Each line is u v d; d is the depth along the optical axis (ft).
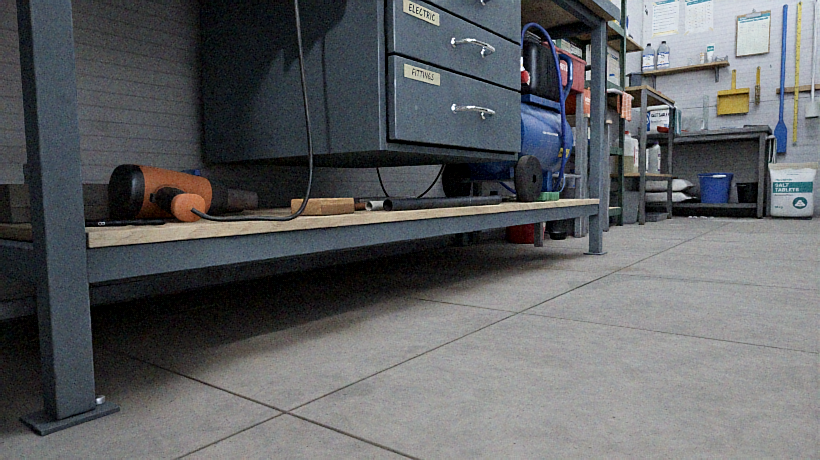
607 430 1.820
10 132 3.581
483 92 4.148
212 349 2.834
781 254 6.355
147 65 4.289
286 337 3.047
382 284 4.726
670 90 15.373
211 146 4.373
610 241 8.188
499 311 3.614
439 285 4.634
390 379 2.343
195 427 1.892
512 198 6.920
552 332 3.068
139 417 1.984
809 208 12.705
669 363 2.500
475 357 2.632
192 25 4.581
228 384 2.312
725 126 14.619
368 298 4.119
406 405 2.057
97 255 2.011
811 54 13.398
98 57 3.998
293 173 5.515
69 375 1.935
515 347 2.788
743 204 13.522
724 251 6.728
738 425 1.843
